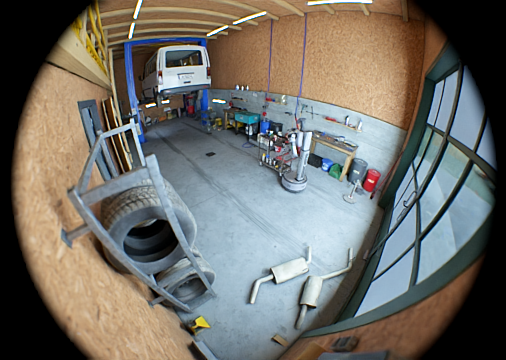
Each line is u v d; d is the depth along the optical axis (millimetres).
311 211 2814
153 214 742
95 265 489
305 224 2564
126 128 1208
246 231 2431
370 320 433
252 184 3436
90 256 484
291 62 3819
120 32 2416
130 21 2049
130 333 385
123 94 6262
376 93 2639
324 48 2965
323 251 2124
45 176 301
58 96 420
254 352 1057
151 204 720
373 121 2912
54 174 378
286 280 1737
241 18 3352
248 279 1796
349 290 1581
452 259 201
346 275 1770
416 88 1878
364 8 1520
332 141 3509
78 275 316
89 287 344
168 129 6824
